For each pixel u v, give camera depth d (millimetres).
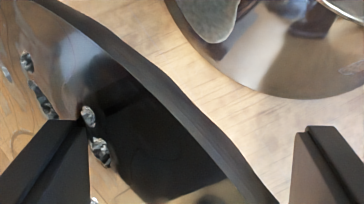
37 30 91
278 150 210
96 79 84
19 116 121
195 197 81
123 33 201
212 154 73
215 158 73
